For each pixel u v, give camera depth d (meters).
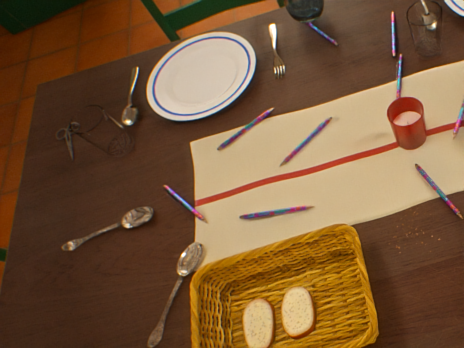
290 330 0.668
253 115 0.897
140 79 0.994
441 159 0.784
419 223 0.737
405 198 0.760
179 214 0.817
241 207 0.802
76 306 0.764
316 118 0.868
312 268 0.729
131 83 0.978
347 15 0.986
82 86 1.013
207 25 2.222
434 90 0.855
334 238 0.682
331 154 0.825
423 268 0.701
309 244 0.675
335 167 0.810
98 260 0.799
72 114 0.977
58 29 2.393
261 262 0.683
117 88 0.993
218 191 0.825
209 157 0.864
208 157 0.865
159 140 0.905
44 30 2.408
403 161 0.794
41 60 2.296
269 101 0.907
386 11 0.973
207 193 0.827
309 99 0.893
